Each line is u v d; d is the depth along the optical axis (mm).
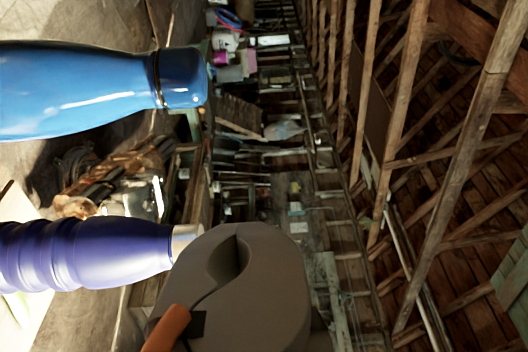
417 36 3052
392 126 3664
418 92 5511
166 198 1768
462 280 3782
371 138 4852
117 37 2651
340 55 8217
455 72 4965
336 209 5882
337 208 5897
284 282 150
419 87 5455
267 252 173
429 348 3838
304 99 7934
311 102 8374
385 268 4837
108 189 1645
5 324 392
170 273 162
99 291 2135
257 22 12034
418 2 2869
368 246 5029
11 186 415
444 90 5031
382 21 6600
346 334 4264
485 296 3527
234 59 7391
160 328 116
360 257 5157
